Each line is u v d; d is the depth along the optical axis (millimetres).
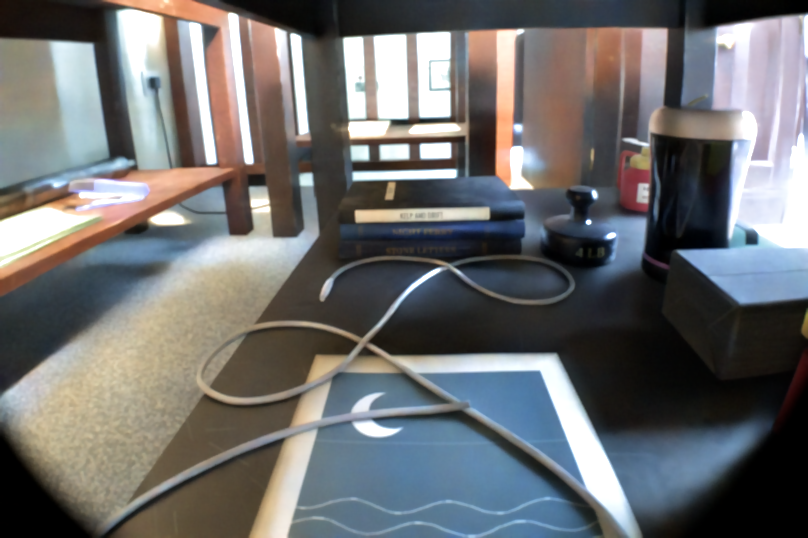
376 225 486
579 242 434
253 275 818
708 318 269
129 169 957
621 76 867
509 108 1353
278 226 1014
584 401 252
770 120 855
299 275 455
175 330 627
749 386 239
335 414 254
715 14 613
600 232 441
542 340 320
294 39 2834
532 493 191
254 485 203
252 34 907
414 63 1375
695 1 636
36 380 489
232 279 803
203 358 557
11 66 812
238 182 1012
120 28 1178
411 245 483
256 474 210
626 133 900
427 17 710
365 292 411
